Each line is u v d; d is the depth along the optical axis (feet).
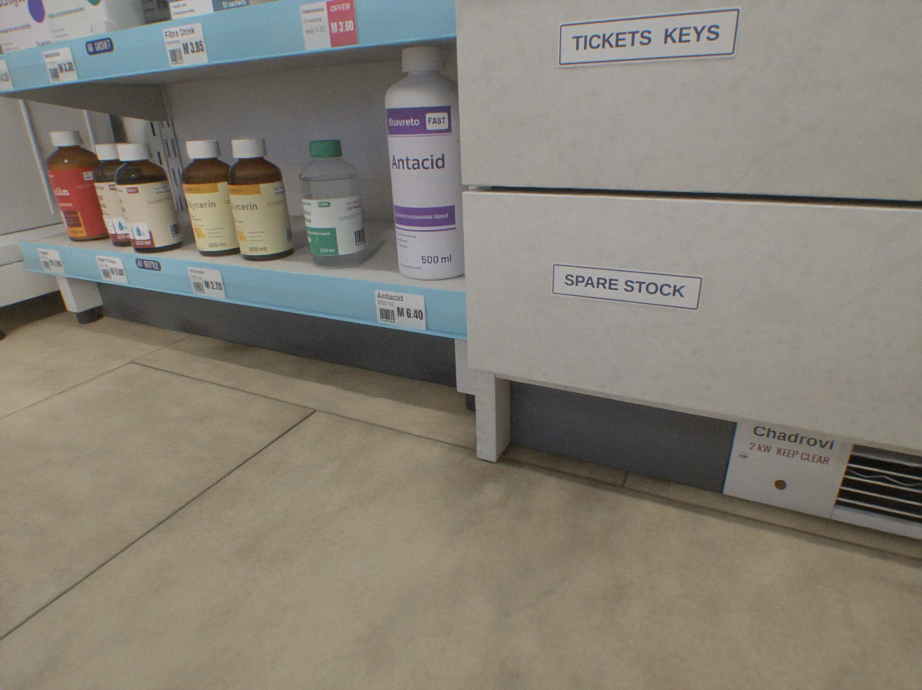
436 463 1.501
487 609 1.054
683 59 0.879
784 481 1.222
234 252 2.108
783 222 0.906
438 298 1.523
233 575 1.154
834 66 0.796
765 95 0.849
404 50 1.462
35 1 1.995
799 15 0.791
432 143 1.484
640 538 1.211
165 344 2.377
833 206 0.867
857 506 1.225
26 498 1.415
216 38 1.519
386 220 2.620
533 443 1.526
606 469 1.446
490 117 1.060
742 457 1.242
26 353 2.344
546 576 1.123
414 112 1.453
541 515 1.293
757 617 1.009
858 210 0.852
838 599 1.035
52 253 2.343
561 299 1.143
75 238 2.440
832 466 1.161
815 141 0.843
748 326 0.996
